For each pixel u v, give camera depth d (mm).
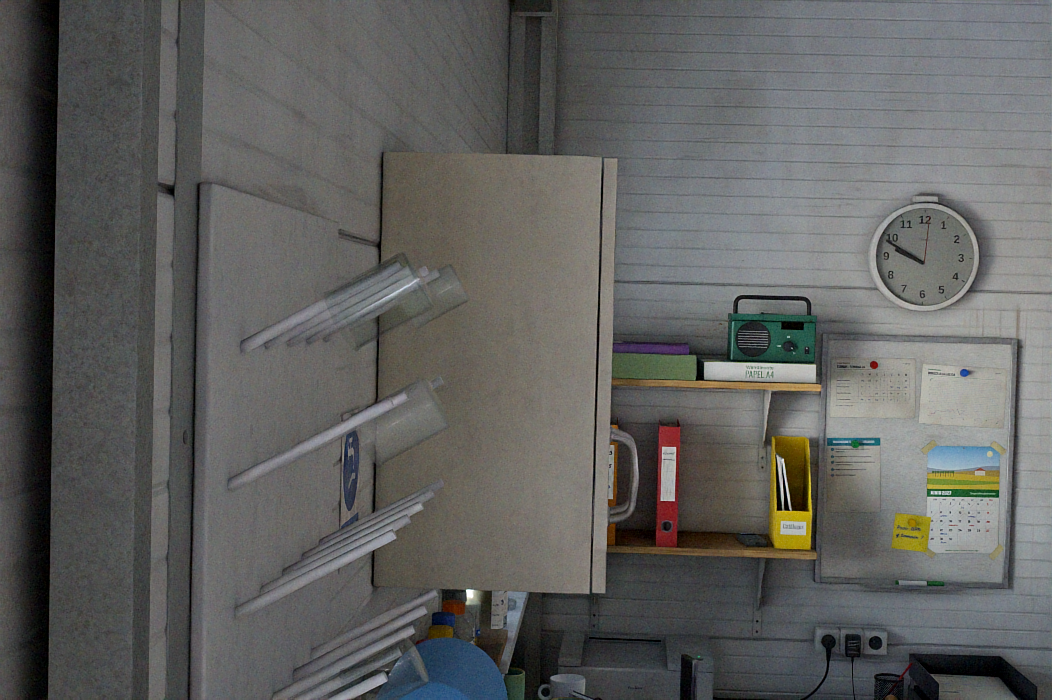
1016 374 4219
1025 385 4219
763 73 4232
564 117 4266
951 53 4202
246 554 1203
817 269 4242
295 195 1419
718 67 4238
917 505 4235
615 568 4297
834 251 4238
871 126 4222
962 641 4250
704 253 4256
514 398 1940
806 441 4181
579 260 1930
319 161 1530
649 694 3895
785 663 4279
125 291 946
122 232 945
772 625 4277
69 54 943
